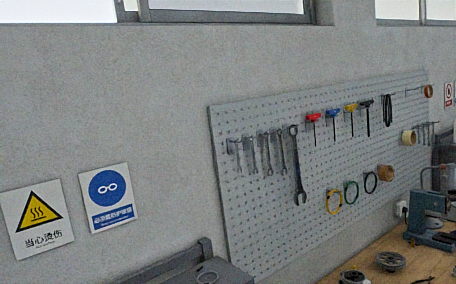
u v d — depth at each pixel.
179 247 1.170
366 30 1.770
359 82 1.725
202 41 1.160
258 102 1.309
